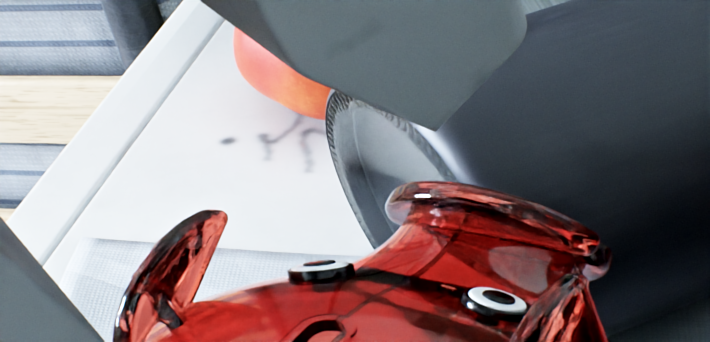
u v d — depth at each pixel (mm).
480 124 293
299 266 245
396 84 156
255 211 404
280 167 420
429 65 157
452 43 156
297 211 402
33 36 757
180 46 491
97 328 370
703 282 314
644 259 300
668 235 299
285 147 429
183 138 440
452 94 163
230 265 384
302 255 384
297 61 145
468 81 163
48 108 767
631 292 304
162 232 402
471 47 159
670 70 303
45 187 431
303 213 401
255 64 419
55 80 755
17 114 775
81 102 759
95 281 386
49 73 773
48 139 782
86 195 425
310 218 398
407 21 150
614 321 310
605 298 301
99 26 744
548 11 326
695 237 302
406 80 156
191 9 512
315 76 148
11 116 777
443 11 152
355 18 145
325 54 146
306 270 242
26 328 153
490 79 301
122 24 708
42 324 154
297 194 408
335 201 403
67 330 157
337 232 391
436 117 164
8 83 761
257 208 405
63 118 769
